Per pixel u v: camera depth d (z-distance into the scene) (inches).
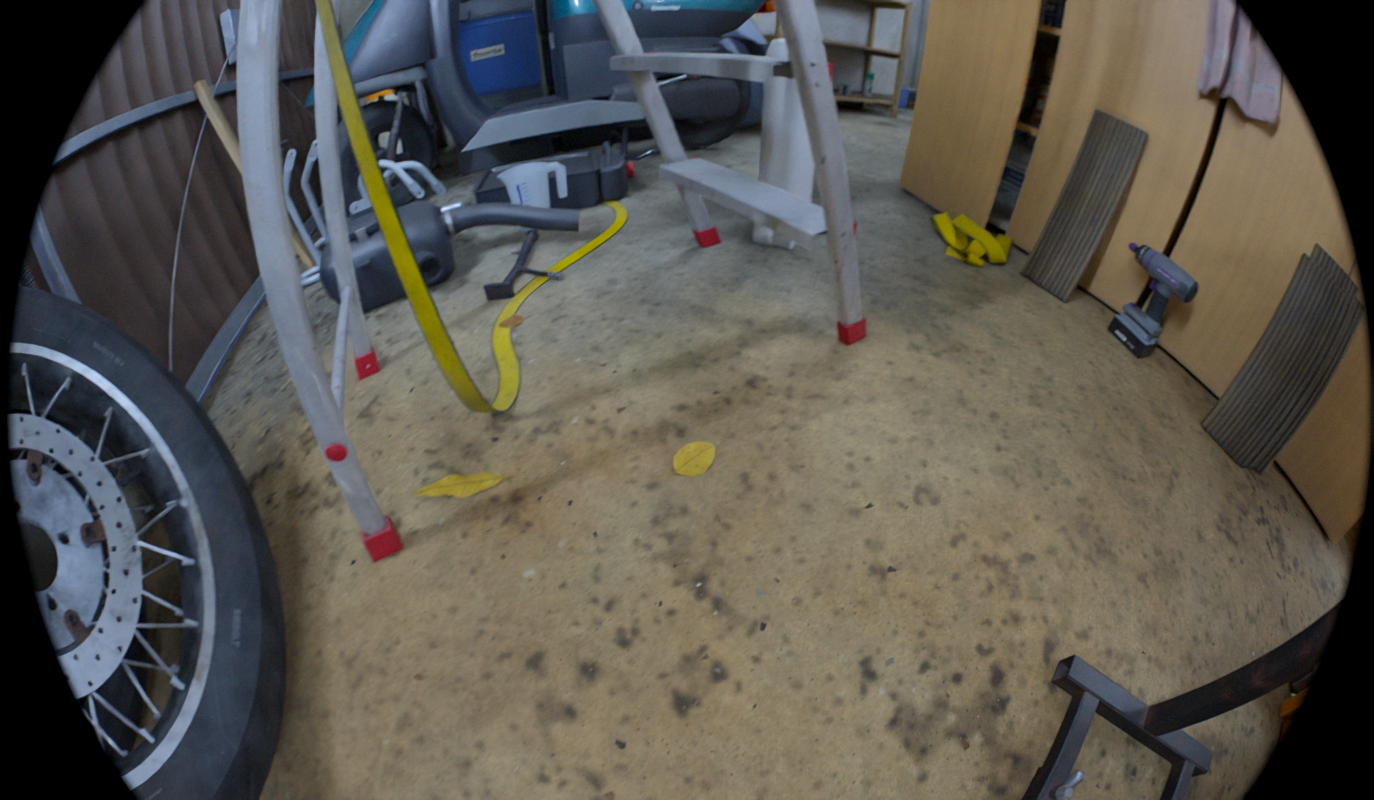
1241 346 19.71
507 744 12.19
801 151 30.84
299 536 17.44
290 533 17.49
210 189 26.78
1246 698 4.75
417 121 43.81
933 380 25.23
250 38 4.94
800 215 22.33
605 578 17.11
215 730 6.70
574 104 45.52
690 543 18.25
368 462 21.07
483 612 15.81
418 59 34.14
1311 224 9.23
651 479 20.59
